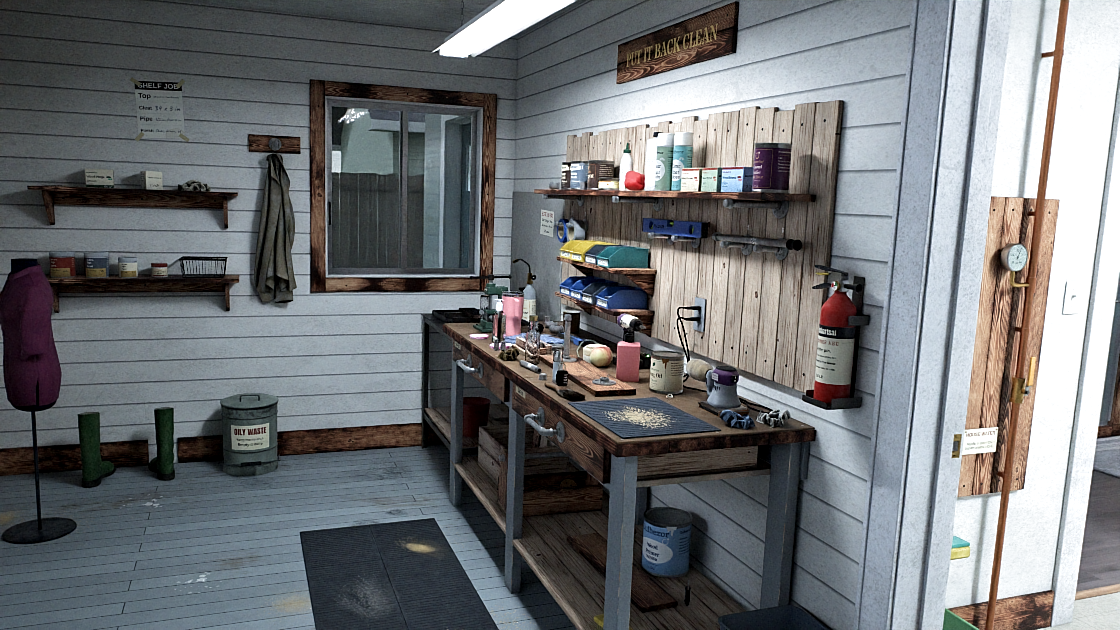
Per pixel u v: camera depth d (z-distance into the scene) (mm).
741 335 2665
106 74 4116
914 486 2044
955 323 1996
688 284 2977
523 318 4285
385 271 4798
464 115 4847
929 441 2039
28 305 3272
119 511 3810
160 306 4359
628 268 3205
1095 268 2871
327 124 4566
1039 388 2873
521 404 2933
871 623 2138
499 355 3162
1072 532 3023
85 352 4268
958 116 1919
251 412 4293
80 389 4286
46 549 3393
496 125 4842
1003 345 2756
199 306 4426
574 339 3534
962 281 1984
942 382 2025
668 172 2884
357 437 4817
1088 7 2690
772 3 2511
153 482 4194
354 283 4674
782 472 2407
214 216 4385
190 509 3864
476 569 3355
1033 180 2719
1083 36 2701
